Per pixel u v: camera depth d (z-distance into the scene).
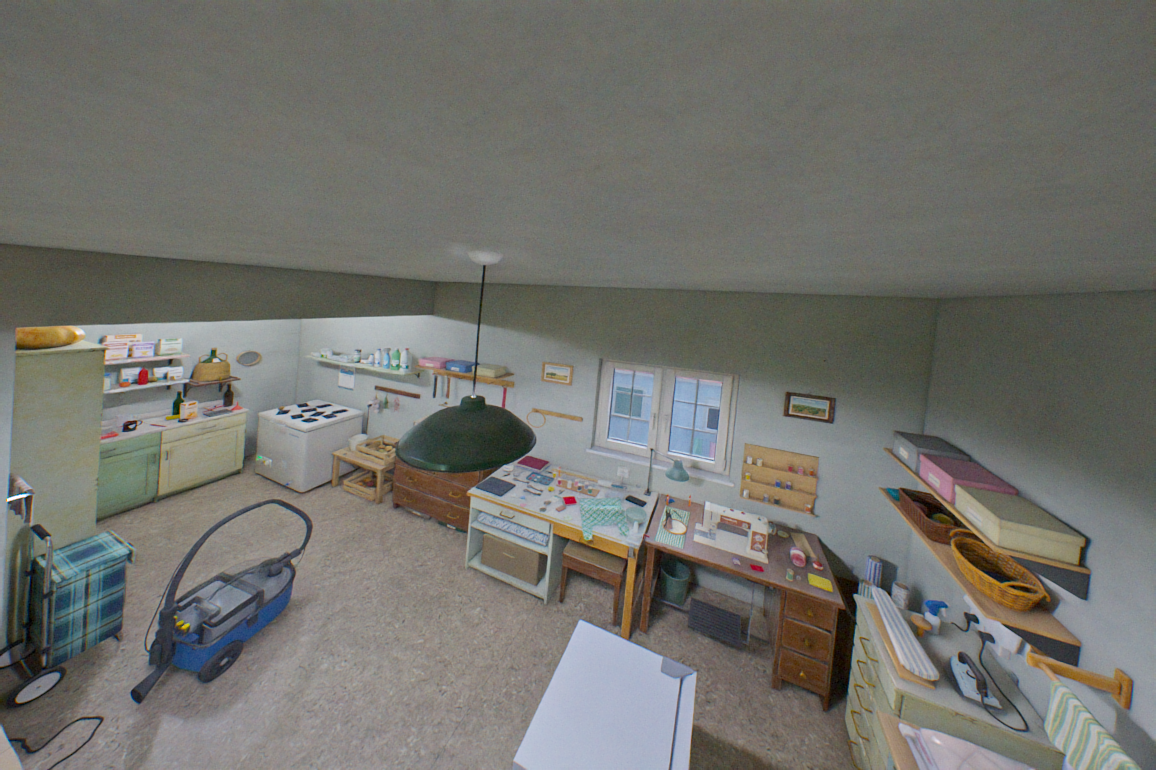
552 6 0.126
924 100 0.170
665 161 0.259
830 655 1.680
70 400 1.817
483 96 0.186
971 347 1.643
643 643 1.978
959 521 1.561
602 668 1.231
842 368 2.102
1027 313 1.356
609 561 2.119
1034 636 1.088
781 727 1.613
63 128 0.254
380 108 0.204
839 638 1.902
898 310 2.001
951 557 1.390
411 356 3.340
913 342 1.973
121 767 1.373
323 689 1.674
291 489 3.297
